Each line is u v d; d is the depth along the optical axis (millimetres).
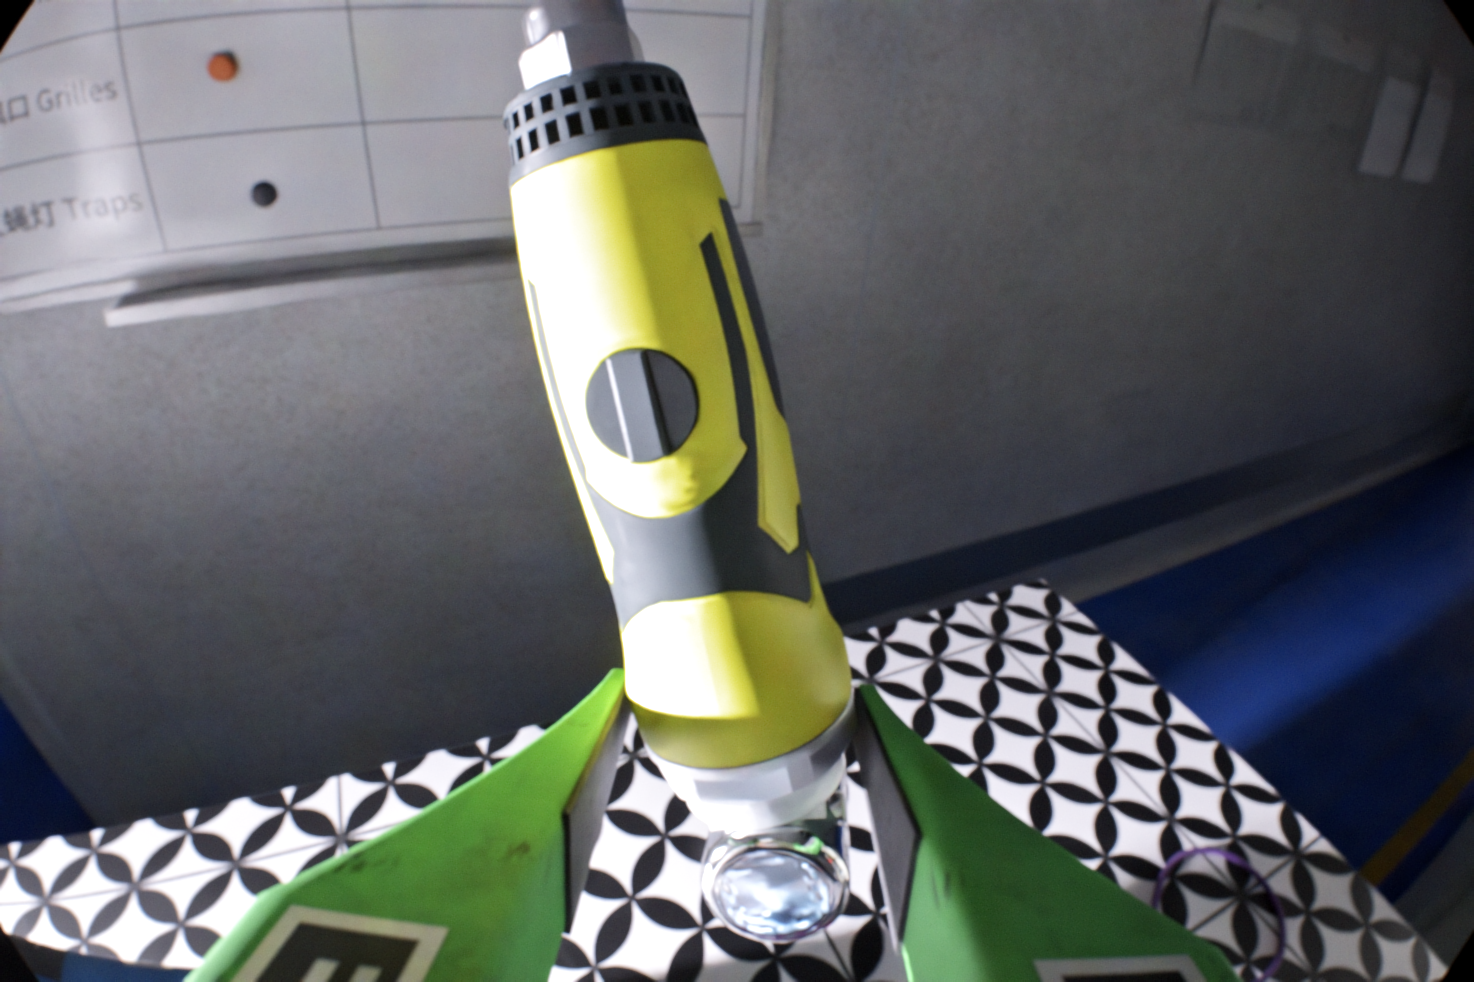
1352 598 2064
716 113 910
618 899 433
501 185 850
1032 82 1090
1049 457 1632
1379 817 1417
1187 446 1882
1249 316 1693
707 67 874
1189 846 477
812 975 402
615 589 135
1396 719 1657
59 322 721
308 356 868
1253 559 2207
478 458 1042
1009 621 664
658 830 474
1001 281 1286
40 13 547
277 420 891
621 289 112
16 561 822
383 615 1113
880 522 1501
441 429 994
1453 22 1477
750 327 122
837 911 142
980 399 1429
